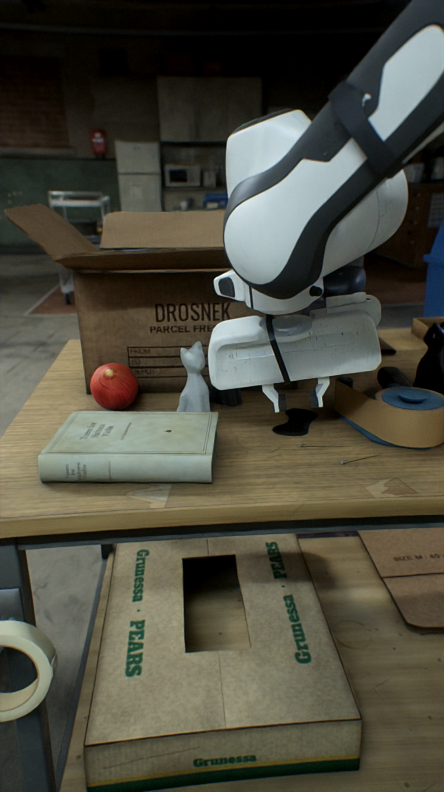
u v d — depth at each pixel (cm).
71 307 498.3
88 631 116.4
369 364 64.3
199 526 64.5
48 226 92.2
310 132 38.8
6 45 743.8
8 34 741.3
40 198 809.4
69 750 92.1
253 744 85.0
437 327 85.1
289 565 116.6
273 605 106.0
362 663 106.1
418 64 33.2
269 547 122.1
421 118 34.2
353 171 37.8
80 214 820.4
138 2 719.1
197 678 91.5
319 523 65.6
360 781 87.3
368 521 65.9
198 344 78.8
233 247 45.8
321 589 124.0
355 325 62.1
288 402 87.1
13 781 111.1
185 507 59.8
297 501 60.6
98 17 740.6
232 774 86.7
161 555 120.1
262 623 102.0
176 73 740.3
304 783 86.9
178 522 60.2
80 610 149.9
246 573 114.4
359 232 46.9
